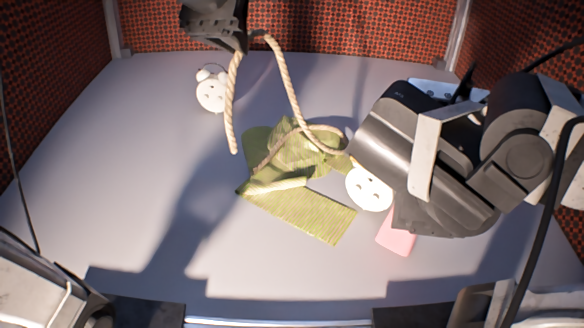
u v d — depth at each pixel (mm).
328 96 921
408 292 496
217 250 537
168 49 1118
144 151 709
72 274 303
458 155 199
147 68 1019
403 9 1029
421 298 488
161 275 493
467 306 307
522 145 157
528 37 695
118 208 585
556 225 606
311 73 1023
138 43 1091
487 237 581
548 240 574
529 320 241
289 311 467
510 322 112
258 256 535
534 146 152
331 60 1109
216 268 512
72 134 745
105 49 1020
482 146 178
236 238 558
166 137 749
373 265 532
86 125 775
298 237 567
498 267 529
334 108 876
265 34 467
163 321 412
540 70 665
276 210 606
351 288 500
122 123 785
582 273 512
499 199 181
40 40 663
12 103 597
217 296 477
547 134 146
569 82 572
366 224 596
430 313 441
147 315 415
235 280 499
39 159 670
